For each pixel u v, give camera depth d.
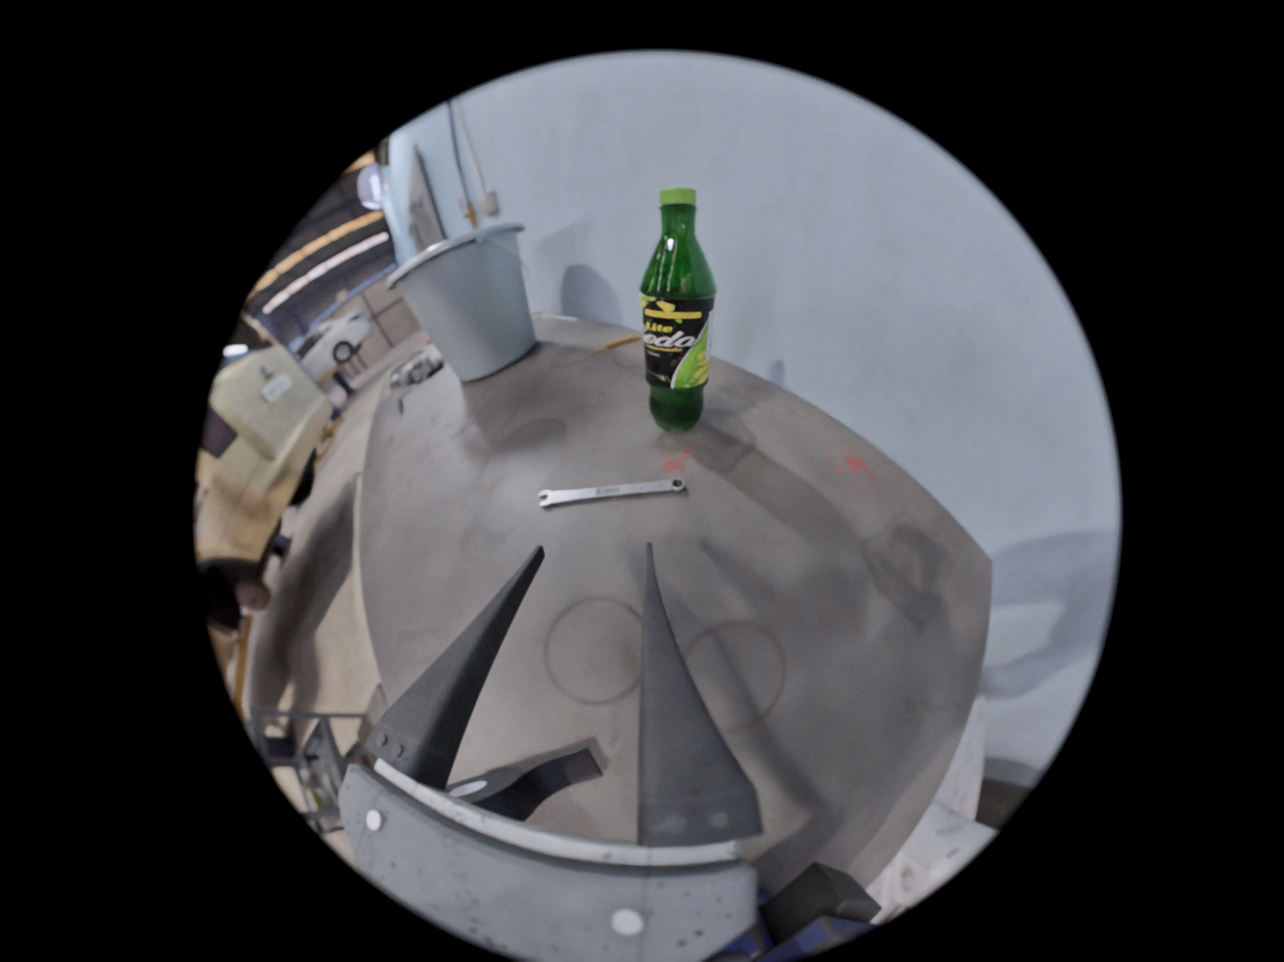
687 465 0.249
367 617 0.164
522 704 0.143
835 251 0.141
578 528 0.217
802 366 0.285
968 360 0.108
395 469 0.283
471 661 0.069
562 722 0.138
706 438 0.267
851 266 0.143
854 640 0.156
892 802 0.071
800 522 0.213
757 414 0.289
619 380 0.336
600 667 0.160
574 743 0.130
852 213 0.094
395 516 0.234
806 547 0.200
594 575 0.196
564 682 0.154
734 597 0.183
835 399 0.280
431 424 0.333
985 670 0.203
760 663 0.157
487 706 0.139
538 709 0.142
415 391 0.437
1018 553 0.125
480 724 0.130
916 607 0.160
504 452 0.273
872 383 0.223
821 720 0.128
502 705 0.141
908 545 0.192
